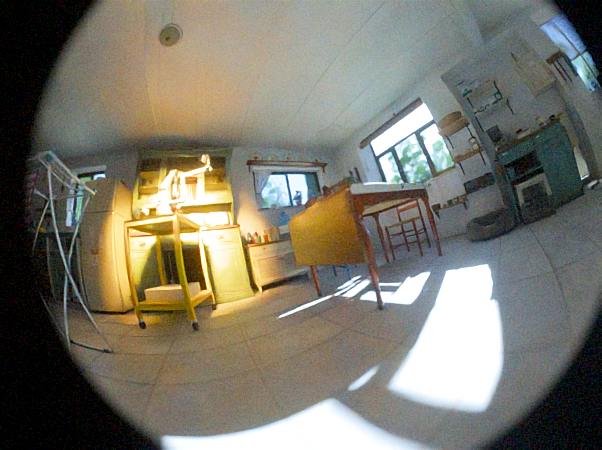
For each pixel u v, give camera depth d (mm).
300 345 668
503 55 1054
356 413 222
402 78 2064
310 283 2013
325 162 3809
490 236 1193
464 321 450
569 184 537
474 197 1698
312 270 1480
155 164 1888
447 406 138
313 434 159
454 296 677
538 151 847
